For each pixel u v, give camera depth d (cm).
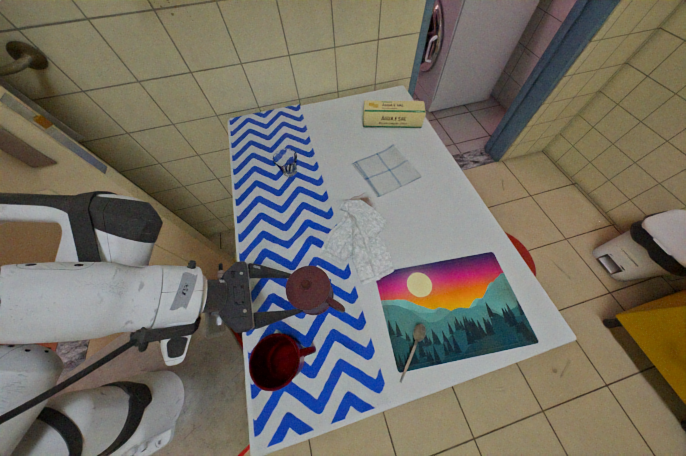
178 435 54.0
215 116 84.9
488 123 188.7
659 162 119.0
